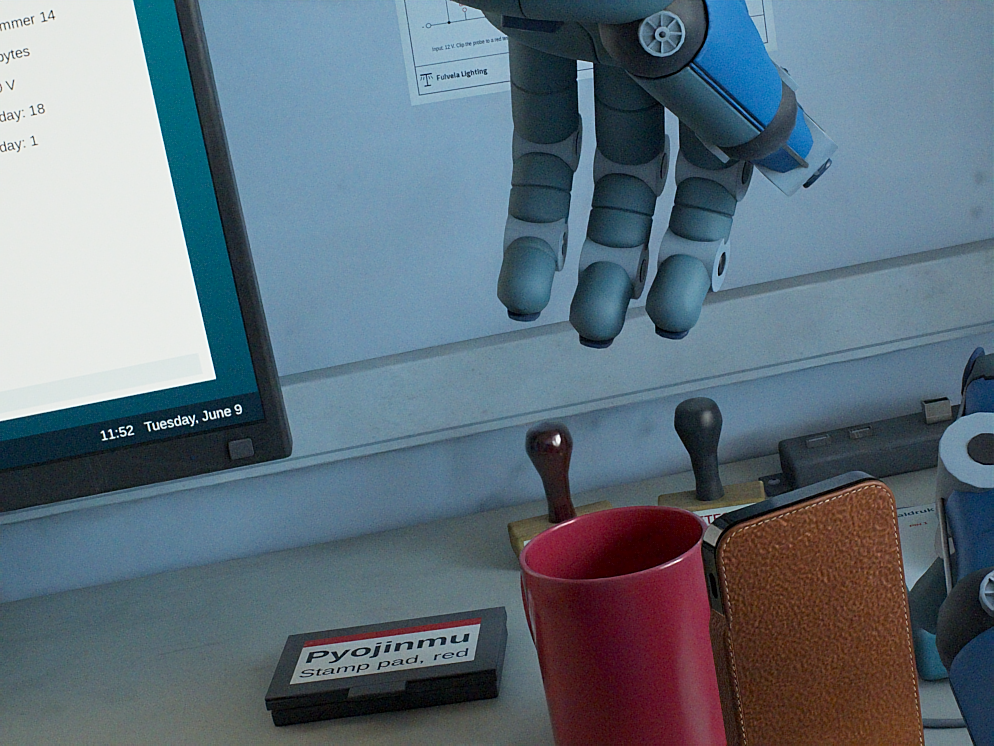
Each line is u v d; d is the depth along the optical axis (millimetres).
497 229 1217
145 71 1017
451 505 1259
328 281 1218
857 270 1223
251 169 1198
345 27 1180
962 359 1259
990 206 1235
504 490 1259
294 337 1225
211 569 1231
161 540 1252
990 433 619
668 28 746
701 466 1134
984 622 574
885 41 1205
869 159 1222
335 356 1230
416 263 1219
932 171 1227
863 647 780
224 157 1033
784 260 1235
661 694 873
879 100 1214
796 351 1223
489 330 1233
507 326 1233
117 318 1048
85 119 1021
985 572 586
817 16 1198
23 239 1034
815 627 771
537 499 1262
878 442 1176
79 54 1012
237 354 1058
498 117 1200
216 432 1068
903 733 796
